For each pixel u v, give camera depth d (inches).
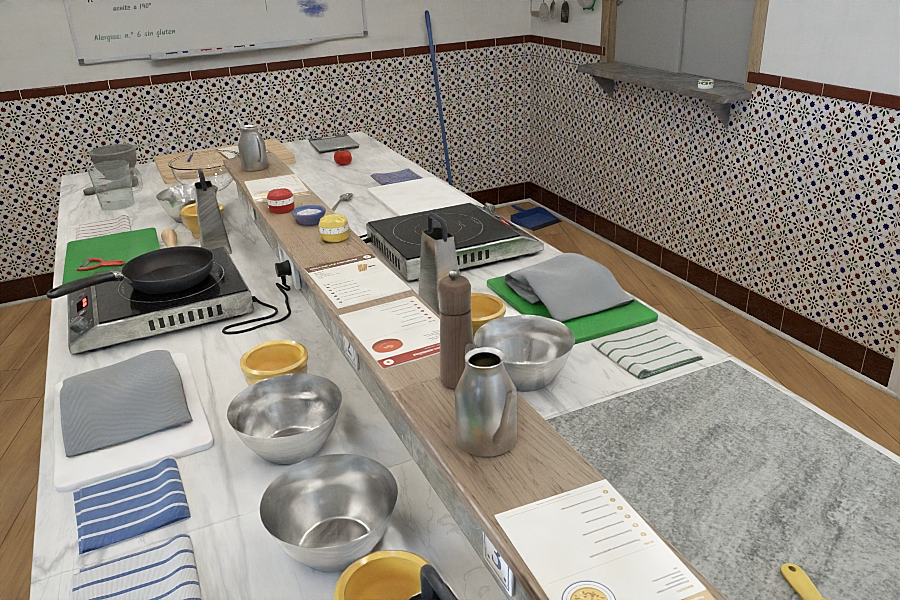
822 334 118.52
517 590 33.80
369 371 50.48
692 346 55.86
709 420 47.30
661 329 58.46
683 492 41.38
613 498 33.56
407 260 67.33
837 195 110.38
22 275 151.49
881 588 34.79
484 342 53.51
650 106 144.44
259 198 76.57
